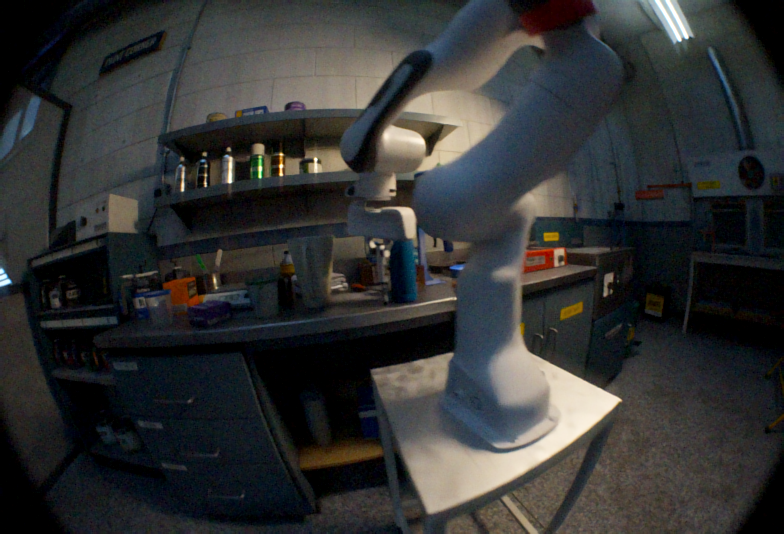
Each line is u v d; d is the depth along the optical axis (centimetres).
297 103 86.4
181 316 59.4
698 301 131.0
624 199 196.3
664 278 195.4
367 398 88.7
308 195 107.0
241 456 51.5
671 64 108.9
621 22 122.3
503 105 136.0
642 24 106.6
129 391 39.1
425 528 20.2
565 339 86.2
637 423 80.2
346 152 41.1
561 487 65.6
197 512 51.0
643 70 149.7
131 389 39.4
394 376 50.7
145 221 80.7
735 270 99.4
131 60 57.4
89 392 57.2
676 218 171.3
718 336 105.2
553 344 83.7
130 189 75.0
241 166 95.5
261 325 51.6
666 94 135.3
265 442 53.8
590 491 57.2
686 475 33.9
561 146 23.1
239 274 98.2
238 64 86.1
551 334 82.6
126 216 62.2
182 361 45.8
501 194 27.9
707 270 136.2
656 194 157.3
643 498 39.5
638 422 80.5
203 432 47.7
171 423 44.1
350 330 61.3
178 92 77.0
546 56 19.6
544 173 26.1
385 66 110.8
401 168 47.4
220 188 75.7
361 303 68.0
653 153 182.6
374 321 59.5
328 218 110.9
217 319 53.4
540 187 149.7
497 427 29.1
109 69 50.7
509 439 27.5
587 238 172.2
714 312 106.7
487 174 27.3
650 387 101.2
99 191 66.1
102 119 58.4
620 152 192.6
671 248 183.0
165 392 43.8
